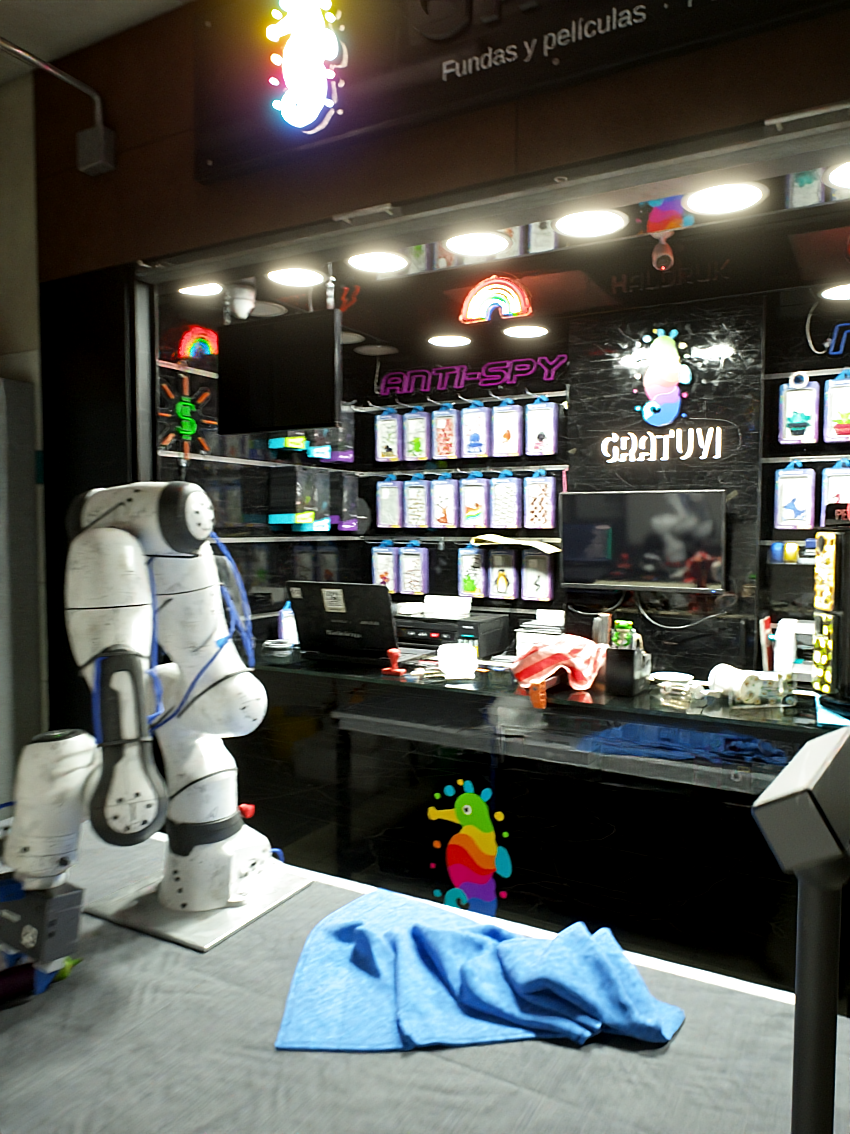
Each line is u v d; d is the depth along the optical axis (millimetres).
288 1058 959
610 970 1044
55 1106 878
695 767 1852
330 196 1859
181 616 1272
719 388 2675
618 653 1803
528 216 1844
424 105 1693
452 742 1911
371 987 1099
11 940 1072
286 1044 978
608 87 1538
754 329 2614
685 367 2703
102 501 1181
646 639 2832
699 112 1460
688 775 1792
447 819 1927
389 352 3506
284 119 1872
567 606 2968
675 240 2722
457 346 3370
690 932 1659
